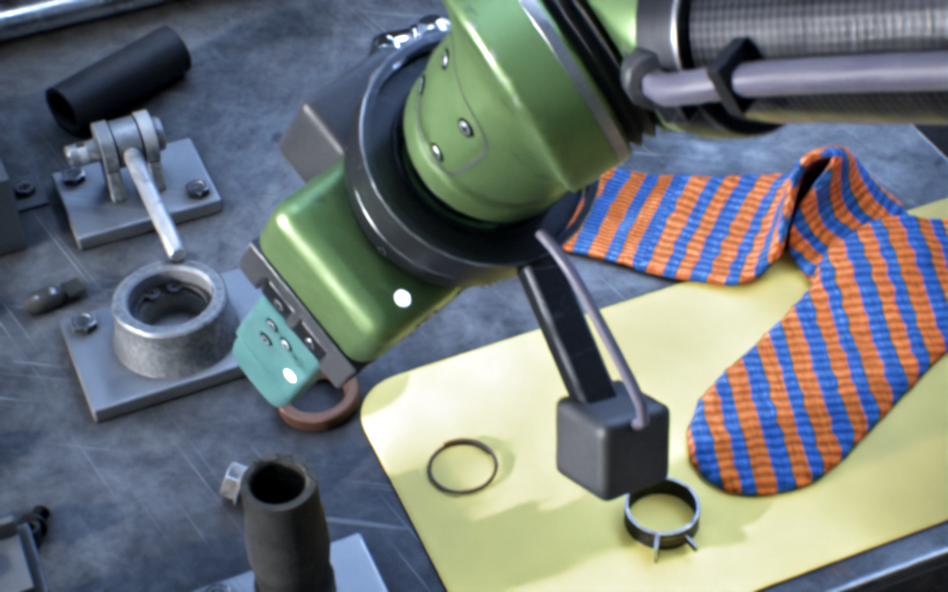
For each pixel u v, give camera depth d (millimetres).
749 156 846
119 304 738
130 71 873
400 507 692
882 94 328
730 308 767
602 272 788
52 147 866
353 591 652
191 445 719
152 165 815
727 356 746
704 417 714
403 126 502
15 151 864
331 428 722
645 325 761
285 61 914
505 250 473
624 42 372
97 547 682
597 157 402
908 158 841
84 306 782
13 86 903
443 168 449
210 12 948
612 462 470
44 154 862
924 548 670
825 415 713
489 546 675
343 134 504
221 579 669
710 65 343
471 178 441
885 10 318
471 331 763
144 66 877
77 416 733
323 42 925
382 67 473
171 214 816
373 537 681
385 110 474
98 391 732
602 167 408
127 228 810
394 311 482
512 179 434
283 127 873
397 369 747
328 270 482
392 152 471
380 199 461
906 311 754
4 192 785
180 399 738
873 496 688
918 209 812
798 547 670
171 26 939
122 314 733
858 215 798
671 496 690
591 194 482
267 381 589
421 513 687
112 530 688
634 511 685
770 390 724
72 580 671
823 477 695
